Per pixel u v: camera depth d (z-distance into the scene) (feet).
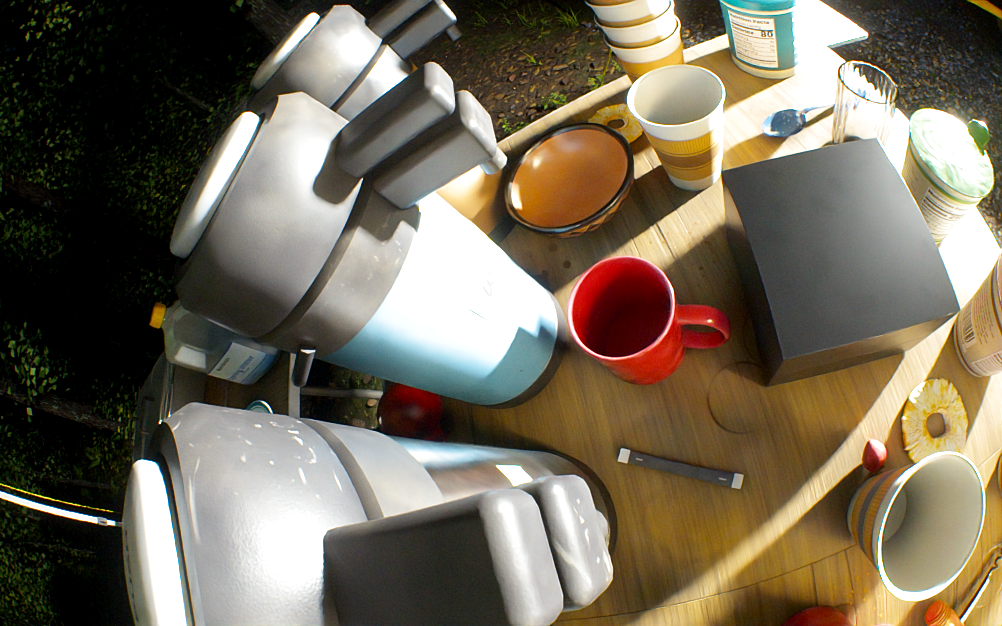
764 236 0.718
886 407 0.684
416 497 0.451
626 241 1.269
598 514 0.390
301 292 0.570
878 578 0.536
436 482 0.518
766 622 0.678
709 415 0.972
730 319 1.013
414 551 0.250
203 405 0.368
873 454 0.626
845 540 0.643
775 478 0.817
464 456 0.673
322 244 0.551
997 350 0.360
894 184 0.544
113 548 13.284
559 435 1.192
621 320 1.186
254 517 0.268
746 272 0.879
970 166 0.385
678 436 1.001
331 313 0.627
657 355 0.865
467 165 0.589
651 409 1.067
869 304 0.551
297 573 0.264
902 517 0.550
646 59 1.075
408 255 0.692
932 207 0.546
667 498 0.960
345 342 0.700
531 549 0.232
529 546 0.232
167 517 0.252
